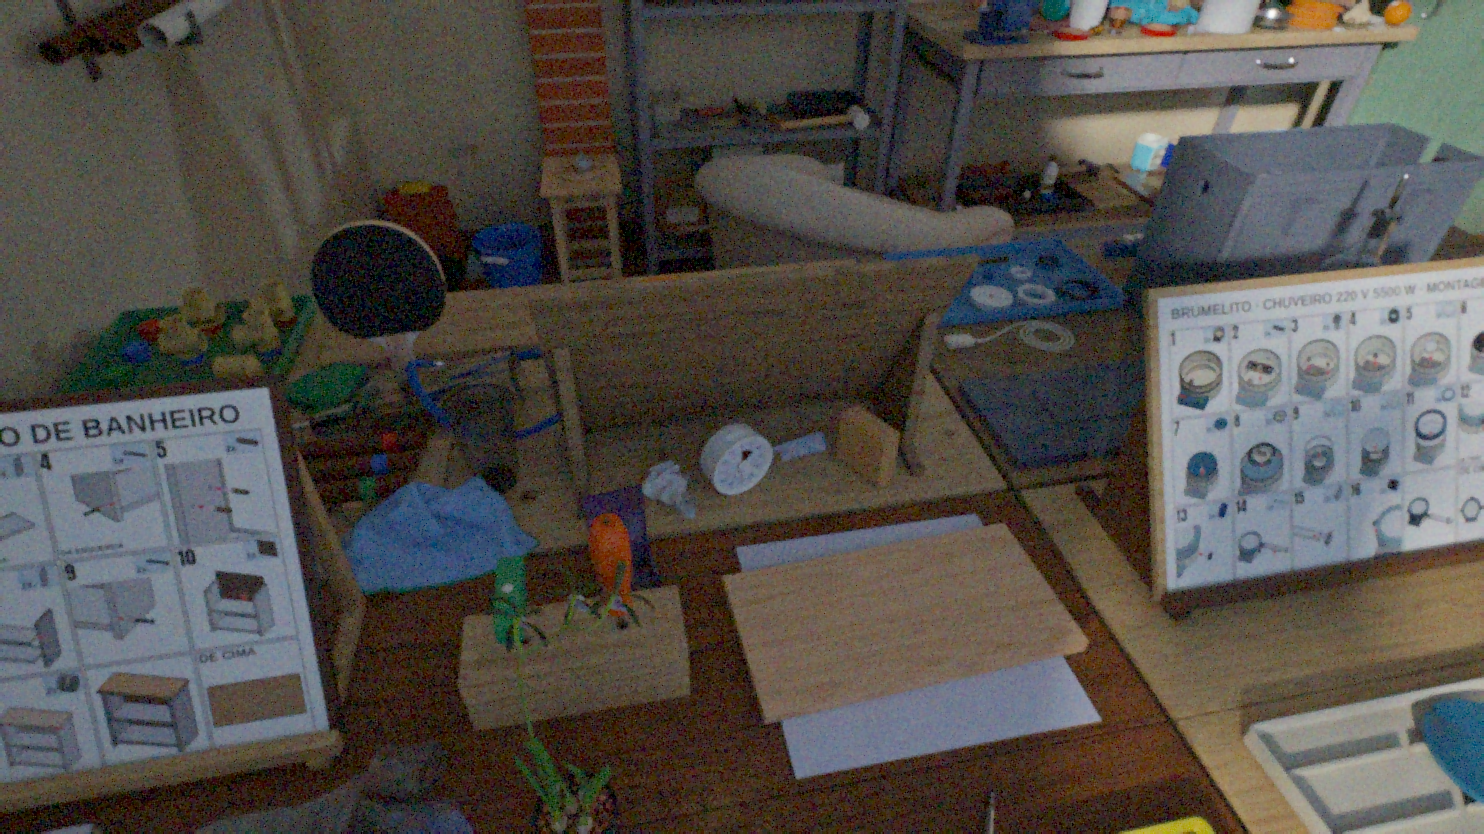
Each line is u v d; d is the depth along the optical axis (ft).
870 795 2.105
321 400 3.367
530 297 2.322
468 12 8.441
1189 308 2.474
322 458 3.032
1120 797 2.107
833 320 2.746
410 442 3.070
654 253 9.361
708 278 2.411
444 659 2.426
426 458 3.135
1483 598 2.650
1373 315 2.591
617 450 3.220
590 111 8.930
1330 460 2.619
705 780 2.133
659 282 2.388
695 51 9.126
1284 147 3.825
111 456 1.972
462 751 2.192
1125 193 9.895
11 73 3.504
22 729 2.021
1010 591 2.581
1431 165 3.422
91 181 3.985
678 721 2.270
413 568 2.688
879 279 2.545
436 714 2.280
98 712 2.047
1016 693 2.340
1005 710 2.296
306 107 7.292
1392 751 2.179
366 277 3.117
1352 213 3.501
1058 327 3.997
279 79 6.699
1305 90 10.995
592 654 2.178
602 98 8.867
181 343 3.547
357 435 3.275
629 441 3.260
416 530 2.753
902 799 2.098
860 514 2.937
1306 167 3.923
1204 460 2.537
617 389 2.957
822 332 2.814
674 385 3.007
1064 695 2.336
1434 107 9.559
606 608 2.006
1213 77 8.482
